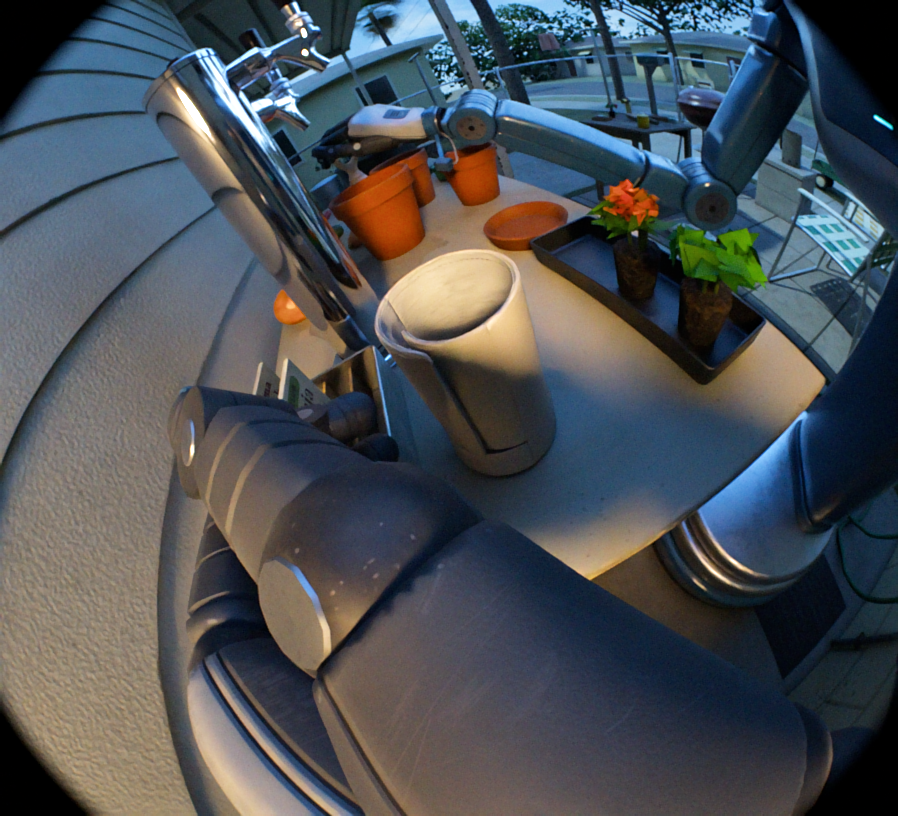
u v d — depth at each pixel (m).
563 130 0.350
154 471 0.204
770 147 0.198
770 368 0.185
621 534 0.182
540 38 2.380
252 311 0.504
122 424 0.186
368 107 0.389
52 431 0.112
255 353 0.462
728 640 0.527
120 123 0.174
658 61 2.133
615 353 0.256
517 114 0.345
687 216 0.397
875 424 0.193
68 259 0.134
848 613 0.301
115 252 0.203
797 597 0.464
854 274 0.442
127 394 0.201
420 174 0.563
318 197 3.484
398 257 0.507
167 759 0.064
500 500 0.227
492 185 0.496
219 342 0.382
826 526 0.341
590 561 0.181
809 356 0.776
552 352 0.281
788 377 0.173
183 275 0.333
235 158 0.160
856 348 0.248
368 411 0.132
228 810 0.065
